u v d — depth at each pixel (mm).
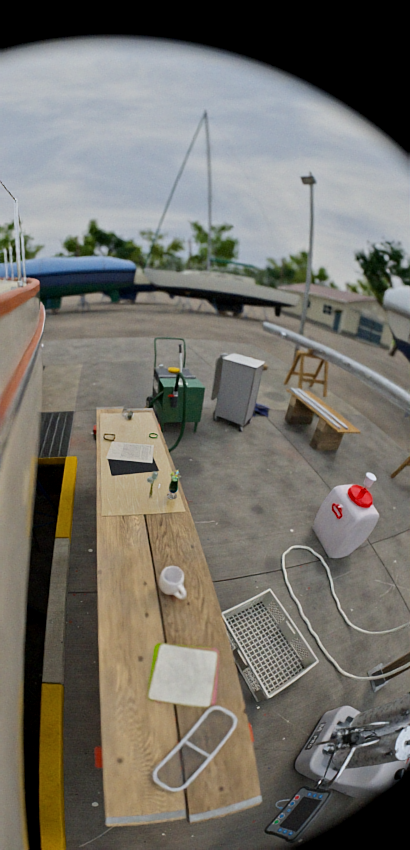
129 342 7520
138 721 653
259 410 3774
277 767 680
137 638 911
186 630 925
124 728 634
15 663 562
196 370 5435
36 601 3186
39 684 2328
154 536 1314
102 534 1331
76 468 2783
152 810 375
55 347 7240
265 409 3869
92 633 1495
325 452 3014
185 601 1028
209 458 2931
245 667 1190
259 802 325
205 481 2626
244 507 2322
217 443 3174
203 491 2512
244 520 2199
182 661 821
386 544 1760
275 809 448
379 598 1371
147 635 919
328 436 2918
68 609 1626
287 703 993
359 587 1502
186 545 1262
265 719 949
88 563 1921
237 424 3560
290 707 967
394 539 1782
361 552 1758
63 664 1290
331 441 2967
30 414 1052
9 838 151
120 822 341
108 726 641
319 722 809
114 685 764
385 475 2578
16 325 798
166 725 635
